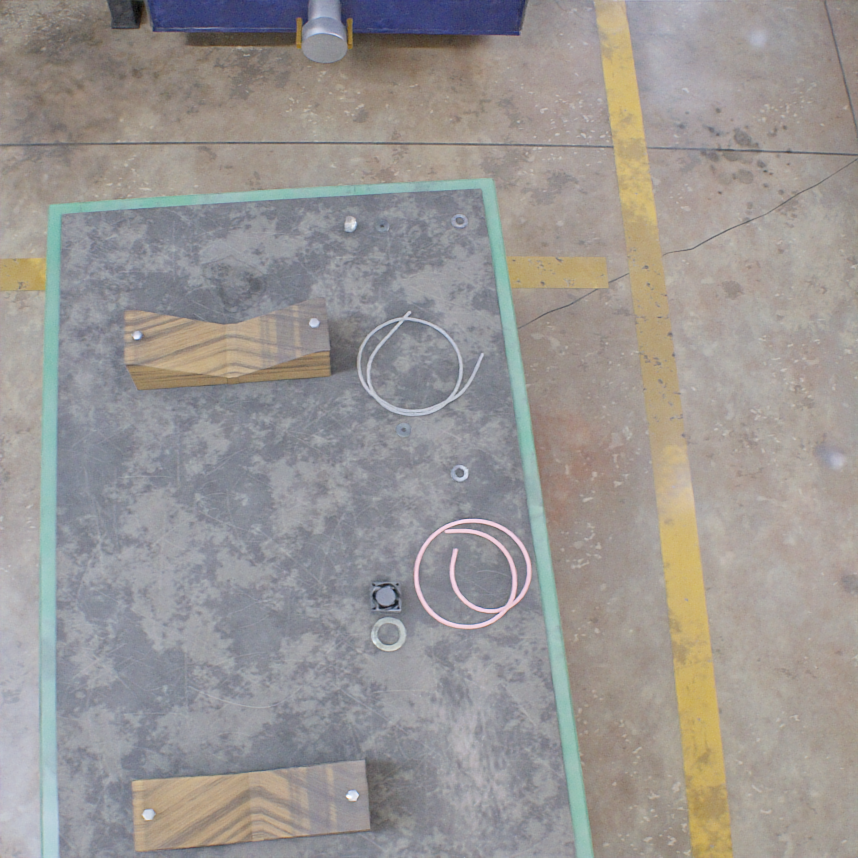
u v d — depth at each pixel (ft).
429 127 6.997
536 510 3.990
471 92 7.122
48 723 3.598
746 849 5.539
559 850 3.558
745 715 5.791
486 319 4.239
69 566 3.781
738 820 5.590
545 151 6.994
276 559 3.843
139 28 7.133
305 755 3.612
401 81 7.114
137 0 7.218
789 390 6.505
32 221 6.555
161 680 3.665
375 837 3.534
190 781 3.397
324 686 3.698
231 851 3.485
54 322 4.122
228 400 4.044
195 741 3.602
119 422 3.983
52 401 4.008
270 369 3.978
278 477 3.952
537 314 6.564
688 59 7.361
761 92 7.306
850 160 7.158
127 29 7.124
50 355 4.072
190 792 3.384
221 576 3.808
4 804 5.362
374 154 6.893
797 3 7.634
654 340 6.555
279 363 3.940
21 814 5.352
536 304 6.588
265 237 4.300
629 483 6.220
